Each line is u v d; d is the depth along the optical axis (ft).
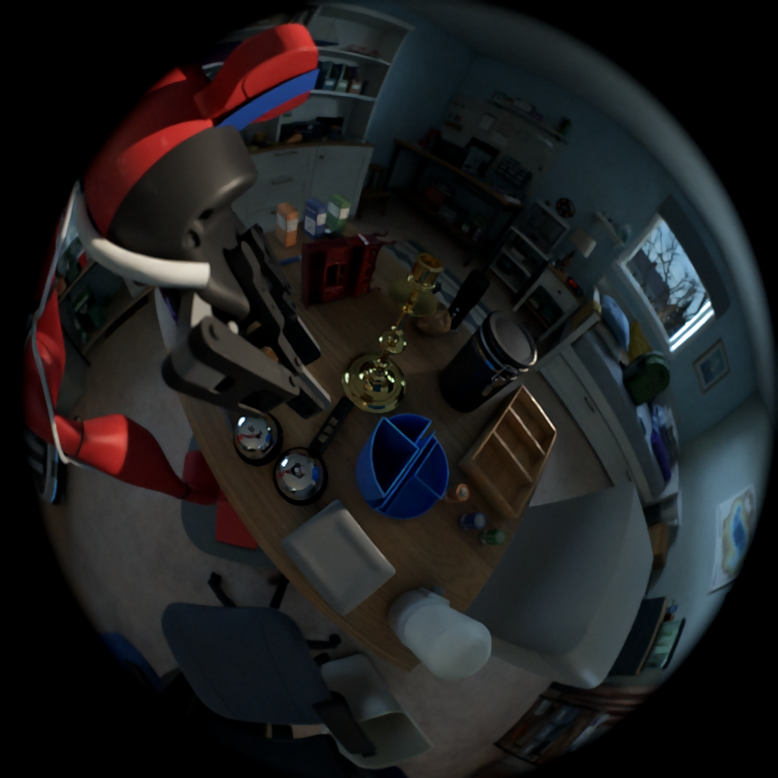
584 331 4.499
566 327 5.881
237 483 0.947
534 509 2.635
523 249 7.187
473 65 2.805
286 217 1.453
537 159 4.634
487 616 1.517
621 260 4.658
